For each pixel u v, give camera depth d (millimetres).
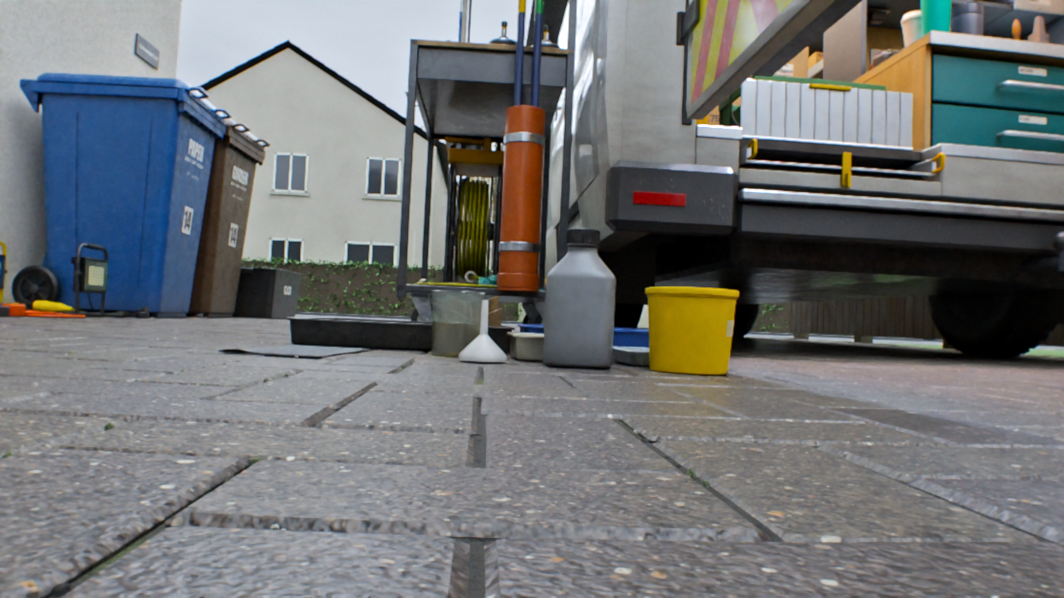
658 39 1863
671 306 1021
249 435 383
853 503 293
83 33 3630
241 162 3938
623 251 2426
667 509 266
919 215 1851
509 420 502
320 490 270
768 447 422
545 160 2874
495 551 213
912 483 337
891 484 332
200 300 3715
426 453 361
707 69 1583
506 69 2126
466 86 2217
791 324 6360
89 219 3060
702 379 952
